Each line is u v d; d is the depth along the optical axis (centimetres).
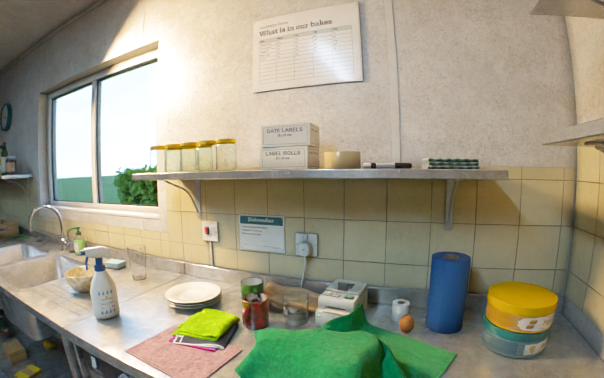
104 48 152.7
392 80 98.1
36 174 196.6
